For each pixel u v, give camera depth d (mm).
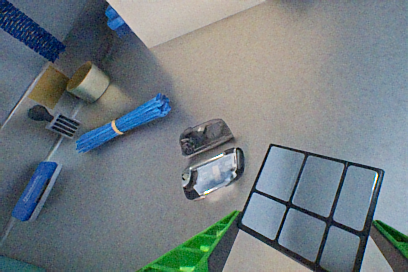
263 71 229
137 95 357
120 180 274
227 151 196
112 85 435
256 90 222
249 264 150
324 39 206
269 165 118
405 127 139
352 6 206
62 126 404
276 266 141
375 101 156
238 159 187
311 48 209
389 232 90
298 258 91
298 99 190
